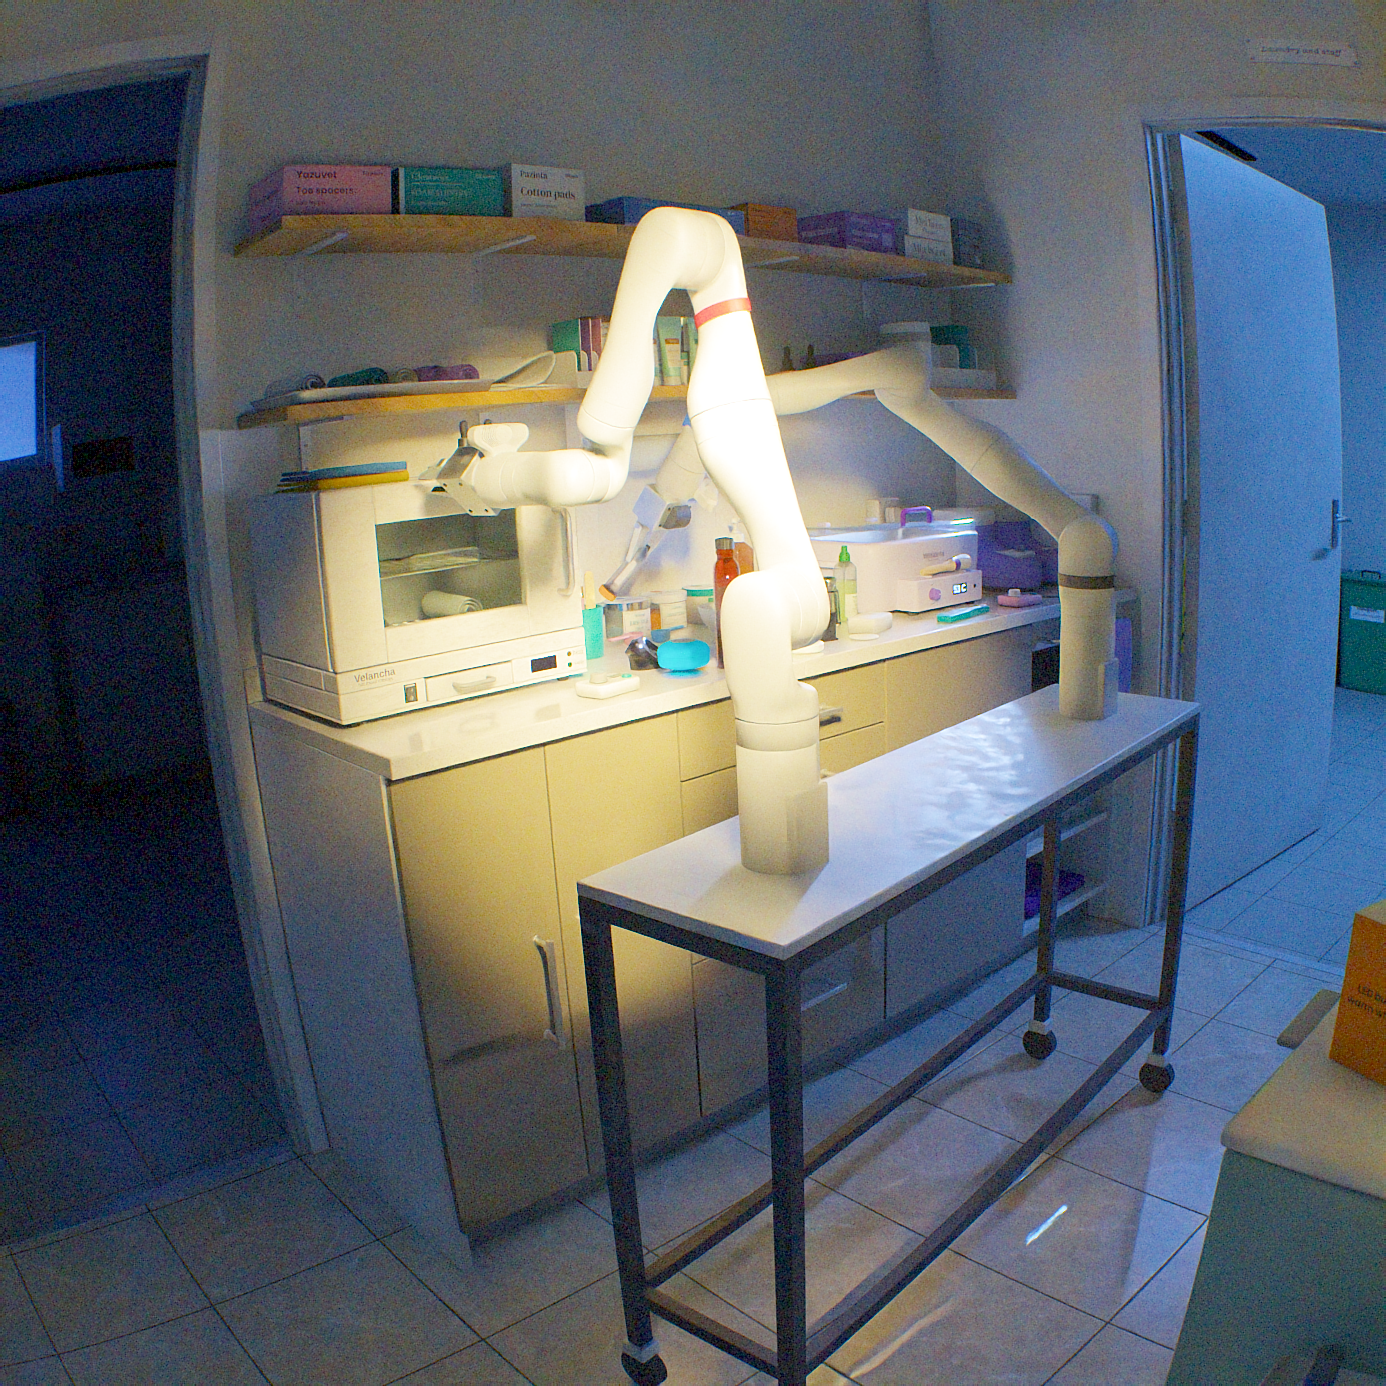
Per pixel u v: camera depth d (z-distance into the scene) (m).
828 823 1.334
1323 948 2.737
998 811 1.484
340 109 1.762
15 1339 1.424
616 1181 1.415
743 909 1.220
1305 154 4.155
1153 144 2.429
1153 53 2.299
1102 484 2.771
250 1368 1.504
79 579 4.455
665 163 2.264
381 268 1.902
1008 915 2.641
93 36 1.360
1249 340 2.754
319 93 1.724
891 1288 1.445
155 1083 2.334
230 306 1.729
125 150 3.396
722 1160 2.089
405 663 1.700
